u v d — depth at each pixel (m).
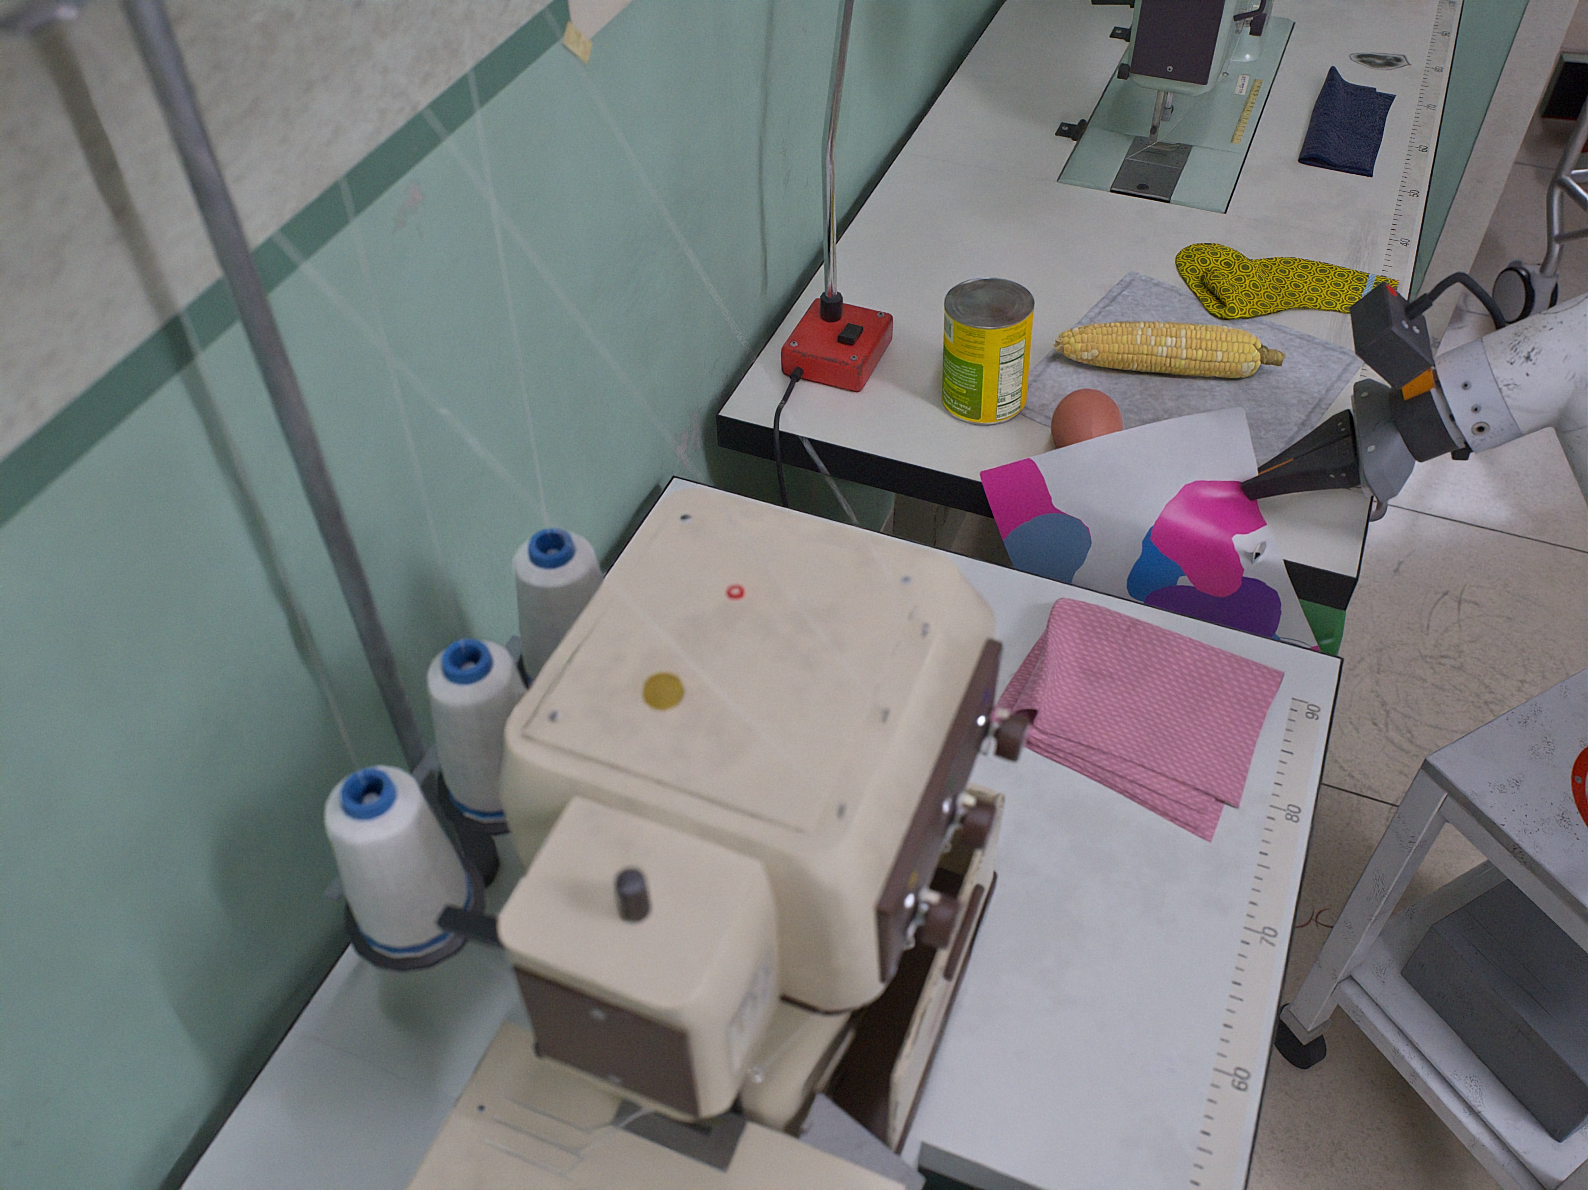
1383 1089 1.562
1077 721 0.973
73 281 0.557
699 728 0.612
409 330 0.783
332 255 0.703
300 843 0.822
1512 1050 1.308
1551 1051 1.261
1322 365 1.248
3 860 0.606
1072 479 1.126
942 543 1.546
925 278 1.359
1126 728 0.967
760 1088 0.692
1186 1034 0.817
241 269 0.561
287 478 0.718
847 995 0.612
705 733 0.610
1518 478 2.254
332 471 0.752
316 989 0.848
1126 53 1.676
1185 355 1.210
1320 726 0.972
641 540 0.698
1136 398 1.221
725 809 0.585
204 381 0.642
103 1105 0.717
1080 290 1.340
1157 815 0.923
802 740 0.606
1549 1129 1.303
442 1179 0.680
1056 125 1.561
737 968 0.554
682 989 0.536
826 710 0.618
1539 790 1.159
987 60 1.673
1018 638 1.034
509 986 0.847
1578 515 2.192
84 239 0.557
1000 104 1.597
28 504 0.566
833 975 0.601
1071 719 0.974
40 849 0.625
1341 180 1.469
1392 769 1.863
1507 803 1.150
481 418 0.884
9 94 0.508
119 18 0.544
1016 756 0.670
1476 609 2.059
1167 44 1.380
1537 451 2.298
